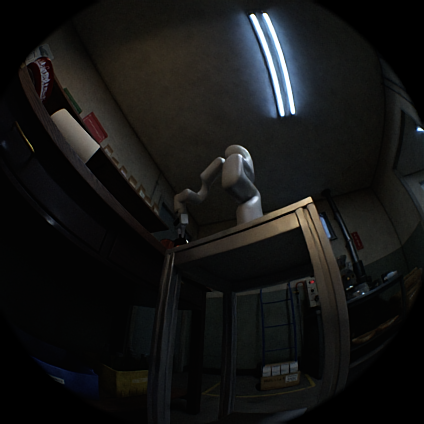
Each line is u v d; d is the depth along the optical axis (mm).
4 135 143
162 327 312
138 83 1379
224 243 362
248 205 564
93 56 1050
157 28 942
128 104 1546
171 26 939
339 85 1157
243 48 1103
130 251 509
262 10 700
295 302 1692
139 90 1438
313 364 1038
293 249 416
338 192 2315
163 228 1522
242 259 461
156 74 1322
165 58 1200
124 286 570
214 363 1500
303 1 452
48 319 513
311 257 229
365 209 1962
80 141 411
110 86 1364
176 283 404
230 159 660
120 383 342
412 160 1411
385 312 902
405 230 1172
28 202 225
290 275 504
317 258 222
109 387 308
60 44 586
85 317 774
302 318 1521
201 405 529
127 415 223
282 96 1377
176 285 400
